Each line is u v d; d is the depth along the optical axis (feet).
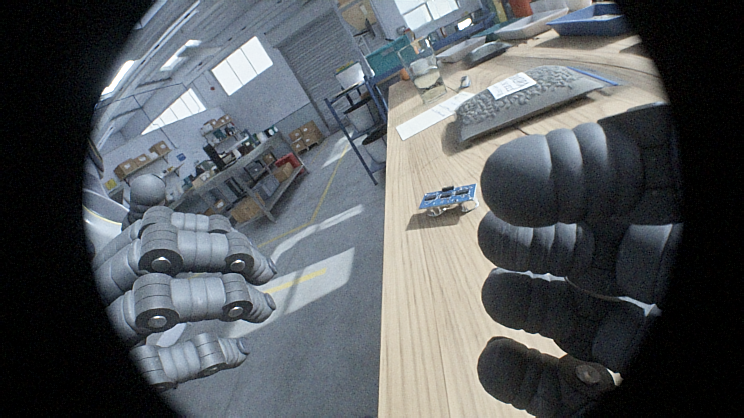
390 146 1.434
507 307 0.174
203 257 0.318
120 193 11.296
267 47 20.997
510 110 0.881
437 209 0.693
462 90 1.680
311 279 6.327
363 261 5.906
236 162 10.477
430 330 0.441
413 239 0.670
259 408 3.864
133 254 0.273
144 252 0.269
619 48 1.024
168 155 16.552
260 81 22.365
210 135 21.037
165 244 0.286
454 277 0.510
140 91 19.821
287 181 13.719
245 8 18.739
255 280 0.389
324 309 5.213
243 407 4.000
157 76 19.880
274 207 13.358
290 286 6.521
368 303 4.778
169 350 0.248
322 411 3.404
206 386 4.809
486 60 2.143
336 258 6.556
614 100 0.719
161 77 20.410
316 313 5.226
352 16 8.282
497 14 13.662
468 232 0.593
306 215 10.107
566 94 0.808
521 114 0.868
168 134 17.100
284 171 14.192
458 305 0.455
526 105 0.860
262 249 9.476
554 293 0.164
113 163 12.649
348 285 5.474
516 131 0.871
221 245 0.339
